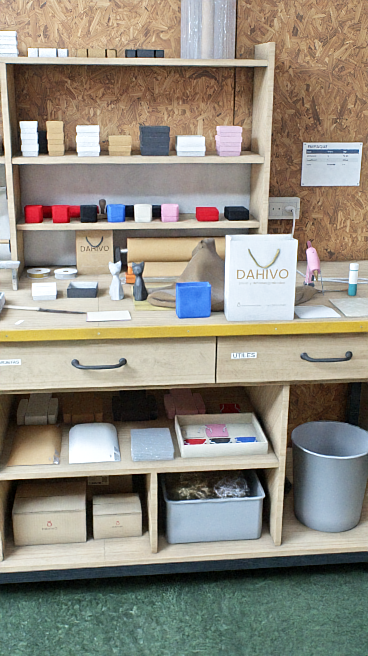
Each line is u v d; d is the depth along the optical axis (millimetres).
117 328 1997
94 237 2493
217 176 2612
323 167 2649
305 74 2550
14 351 2017
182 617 2257
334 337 2105
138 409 2515
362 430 2483
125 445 2335
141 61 2264
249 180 2628
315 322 2054
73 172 2556
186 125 2560
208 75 2517
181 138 2393
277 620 2248
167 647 2133
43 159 2321
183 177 2601
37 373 2043
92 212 2431
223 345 2076
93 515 2331
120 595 2350
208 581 2420
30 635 2178
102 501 2403
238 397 2695
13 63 2276
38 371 2042
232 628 2213
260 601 2329
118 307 2170
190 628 2201
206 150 2593
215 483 2526
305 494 2397
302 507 2427
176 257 2522
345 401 2949
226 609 2286
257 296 2042
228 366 2097
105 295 2289
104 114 2520
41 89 2475
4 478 2162
